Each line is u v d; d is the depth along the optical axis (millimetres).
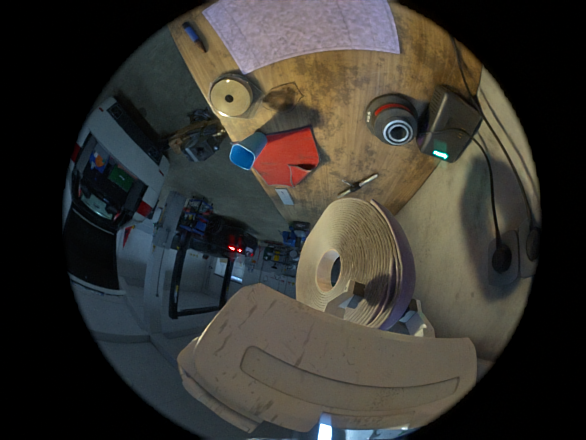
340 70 167
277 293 86
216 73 171
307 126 315
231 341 51
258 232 5887
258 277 9193
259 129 341
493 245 82
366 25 57
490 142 77
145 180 995
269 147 403
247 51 132
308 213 826
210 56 123
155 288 2440
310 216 862
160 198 4179
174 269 3497
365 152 354
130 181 1005
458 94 88
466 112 90
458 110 101
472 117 87
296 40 114
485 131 79
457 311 150
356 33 81
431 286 283
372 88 185
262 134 346
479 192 143
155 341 1672
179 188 3004
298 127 323
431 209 346
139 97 498
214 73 170
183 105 903
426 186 375
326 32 92
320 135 336
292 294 8714
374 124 228
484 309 75
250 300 76
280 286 9003
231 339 52
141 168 894
